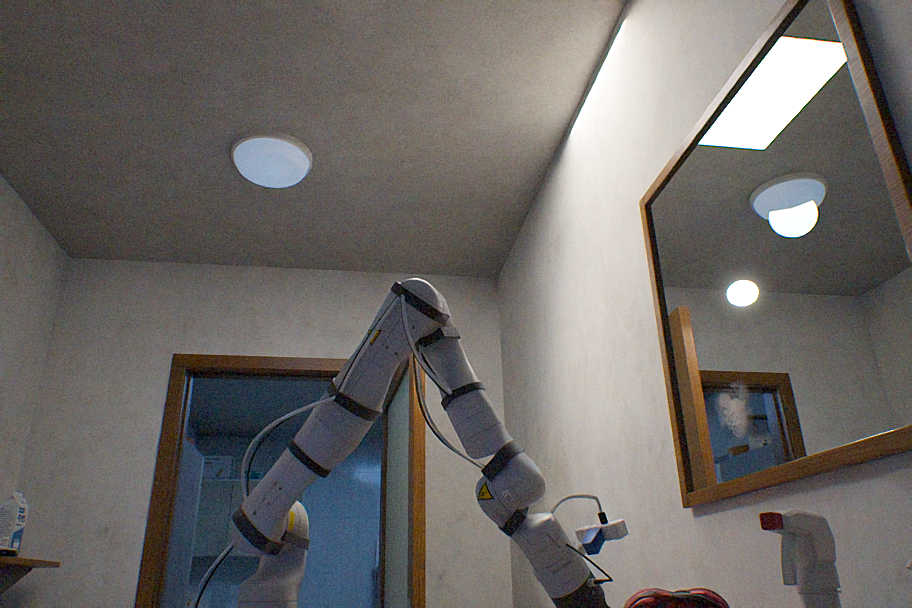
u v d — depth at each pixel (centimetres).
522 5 189.2
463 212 291.9
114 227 298.1
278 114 230.3
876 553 91.1
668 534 151.2
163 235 305.5
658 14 167.3
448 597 289.3
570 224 232.4
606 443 190.9
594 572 196.0
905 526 86.5
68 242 309.8
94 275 322.0
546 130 240.9
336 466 689.8
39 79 212.4
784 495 111.0
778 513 63.8
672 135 157.1
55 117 229.3
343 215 292.5
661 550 154.3
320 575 647.8
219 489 634.5
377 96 223.0
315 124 235.6
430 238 312.6
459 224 301.3
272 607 99.7
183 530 336.1
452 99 225.0
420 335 103.6
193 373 315.3
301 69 210.8
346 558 657.1
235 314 324.7
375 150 250.1
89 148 245.5
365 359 103.9
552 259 252.8
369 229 304.0
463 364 106.7
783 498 111.2
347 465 691.8
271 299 330.3
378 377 103.5
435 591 289.5
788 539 64.1
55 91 217.6
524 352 289.8
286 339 323.5
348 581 649.3
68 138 239.9
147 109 226.5
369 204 284.6
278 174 249.1
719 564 129.7
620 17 192.9
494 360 334.8
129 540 279.8
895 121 90.7
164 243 312.4
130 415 299.4
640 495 166.9
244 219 294.0
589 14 192.5
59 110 226.1
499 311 345.2
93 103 223.2
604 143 202.1
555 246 249.5
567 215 236.3
